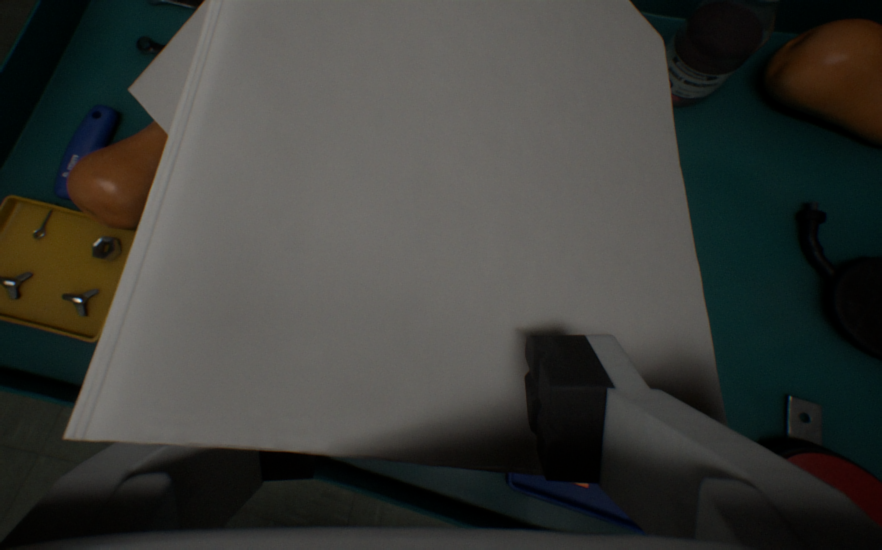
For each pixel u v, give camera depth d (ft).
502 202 0.359
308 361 0.229
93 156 1.372
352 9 0.308
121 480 0.209
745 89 1.595
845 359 1.368
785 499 0.195
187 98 0.228
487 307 0.320
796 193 1.495
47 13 1.649
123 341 0.186
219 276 0.212
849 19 1.422
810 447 1.239
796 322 1.395
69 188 1.366
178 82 1.476
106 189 1.339
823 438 1.319
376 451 0.242
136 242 0.205
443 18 0.369
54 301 1.484
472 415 0.290
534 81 0.434
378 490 1.214
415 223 0.297
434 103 0.338
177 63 1.484
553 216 0.399
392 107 0.310
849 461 1.230
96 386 0.179
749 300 1.415
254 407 0.209
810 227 1.431
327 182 0.262
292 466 0.281
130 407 0.181
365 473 1.328
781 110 1.570
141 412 0.182
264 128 0.245
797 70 1.423
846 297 1.354
